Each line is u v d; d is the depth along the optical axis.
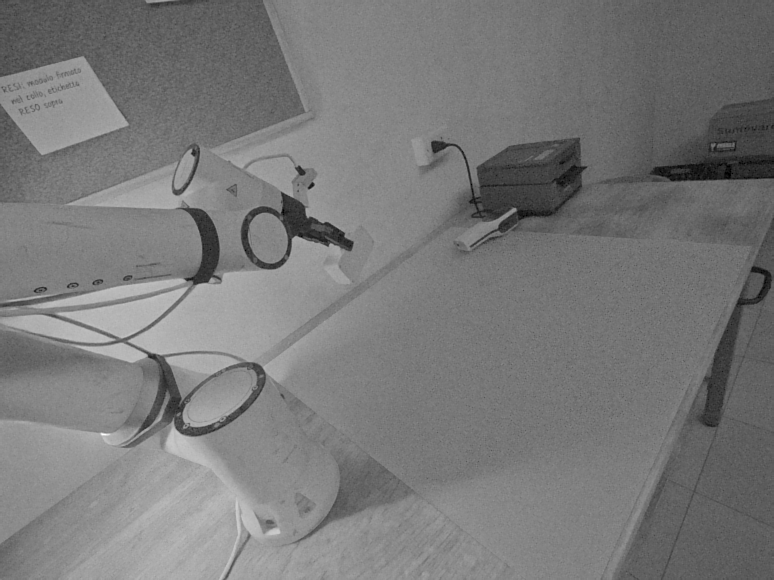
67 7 0.588
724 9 2.020
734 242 0.724
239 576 0.479
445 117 1.202
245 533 0.527
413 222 1.199
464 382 0.636
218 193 0.526
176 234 0.373
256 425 0.432
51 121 0.600
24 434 0.664
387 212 1.119
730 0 1.989
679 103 2.360
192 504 0.599
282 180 0.886
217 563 0.503
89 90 0.623
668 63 2.294
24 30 0.563
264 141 0.841
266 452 0.447
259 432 0.436
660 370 0.538
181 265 0.384
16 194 0.591
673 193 0.955
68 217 0.305
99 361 0.443
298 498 0.494
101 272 0.324
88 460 0.736
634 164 2.412
